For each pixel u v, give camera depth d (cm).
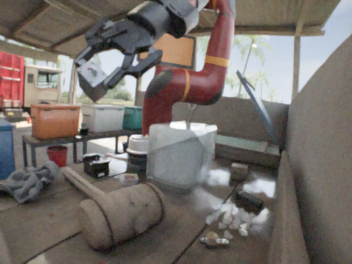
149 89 68.0
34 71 536.7
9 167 118.3
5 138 113.7
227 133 241.8
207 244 28.0
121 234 24.4
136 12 25.7
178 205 43.1
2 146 112.8
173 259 25.3
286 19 192.5
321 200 29.1
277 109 221.7
